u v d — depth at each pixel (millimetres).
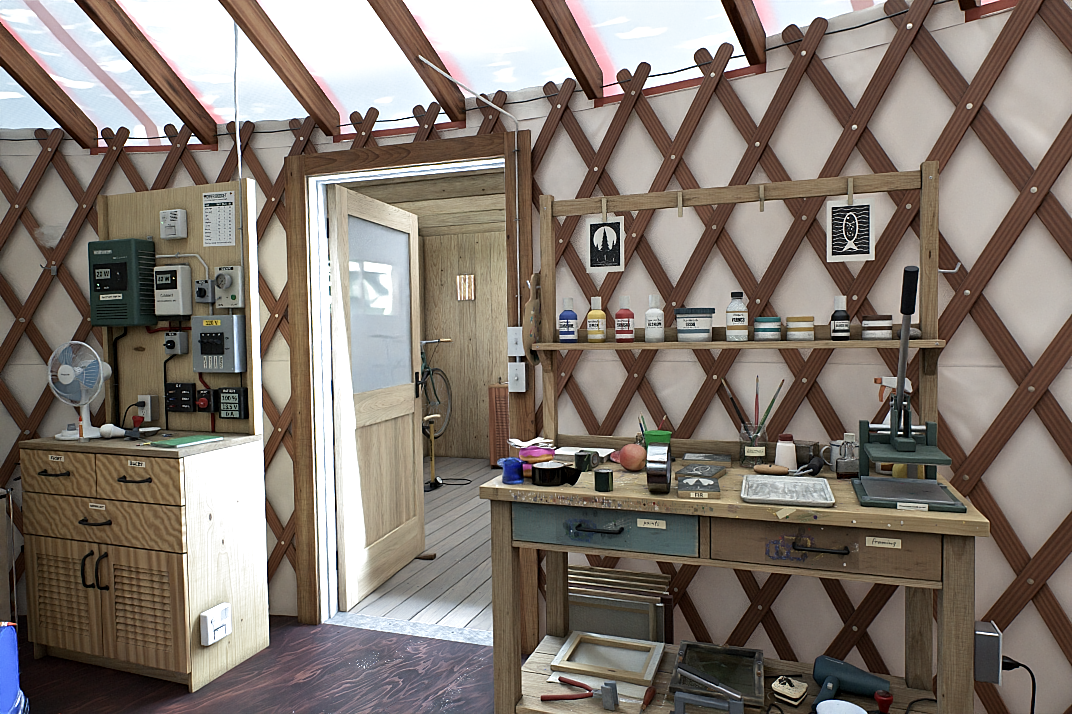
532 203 2773
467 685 2539
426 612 3204
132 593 2581
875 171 2084
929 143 2014
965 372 1973
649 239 2553
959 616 1475
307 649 2849
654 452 1687
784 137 2275
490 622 3084
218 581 2632
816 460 1846
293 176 3022
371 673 2640
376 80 2812
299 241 3026
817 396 2216
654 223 2541
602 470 1771
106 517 2602
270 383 3173
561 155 2709
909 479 1703
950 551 1476
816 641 2275
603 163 2589
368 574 3413
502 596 1844
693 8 2240
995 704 1932
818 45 2199
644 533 1704
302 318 3037
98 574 2629
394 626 3048
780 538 1594
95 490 2616
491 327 6916
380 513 3571
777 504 1590
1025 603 1865
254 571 2810
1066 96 1793
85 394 2838
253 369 2808
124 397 3093
